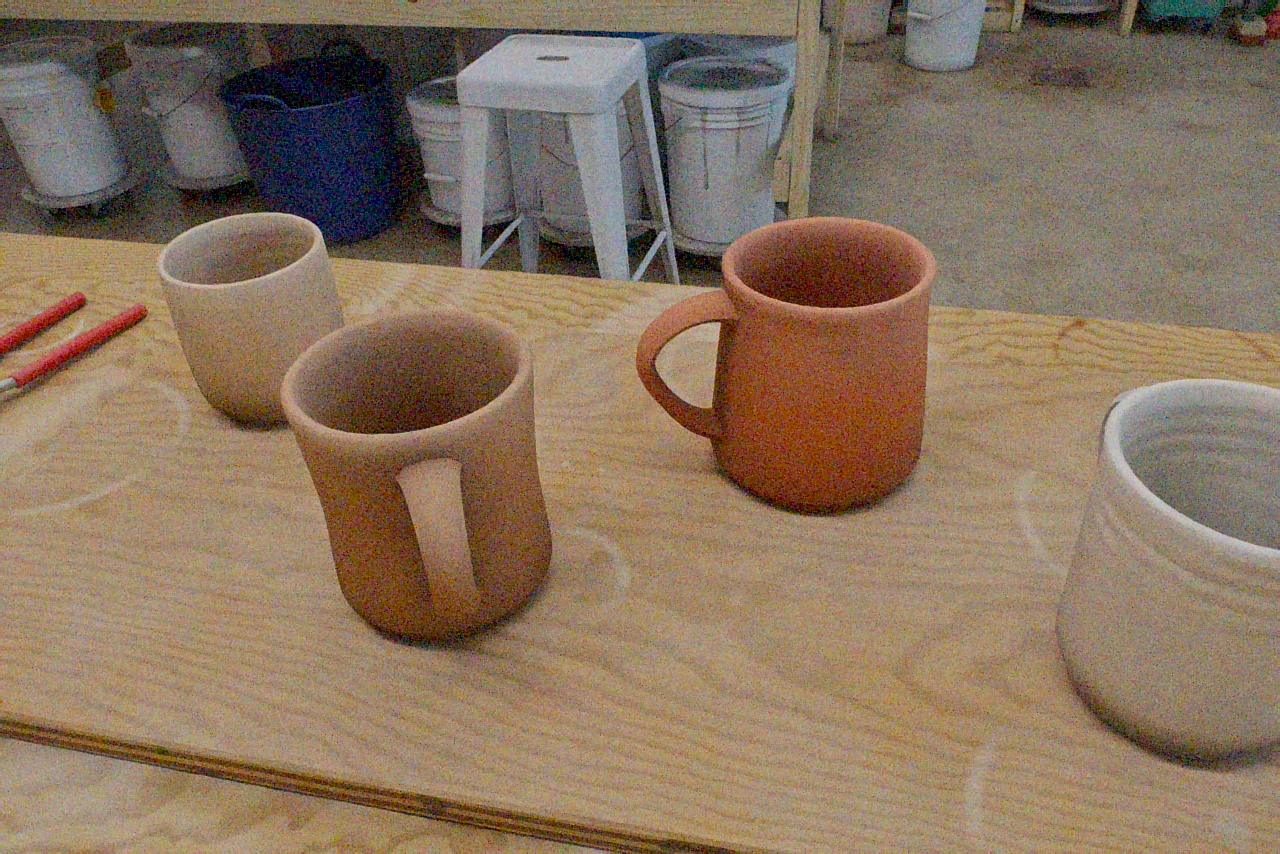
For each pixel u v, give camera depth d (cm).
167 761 36.6
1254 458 34.6
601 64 196.4
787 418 41.7
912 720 35.5
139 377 55.6
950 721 35.4
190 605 41.4
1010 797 33.0
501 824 34.2
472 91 193.2
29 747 38.0
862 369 40.2
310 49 310.5
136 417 52.5
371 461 33.4
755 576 41.5
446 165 263.4
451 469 33.5
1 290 68.1
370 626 40.1
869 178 302.5
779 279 46.5
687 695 36.8
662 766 34.4
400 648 39.1
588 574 42.0
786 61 260.9
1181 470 35.7
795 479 43.1
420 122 258.9
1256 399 33.6
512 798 33.7
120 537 45.0
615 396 52.3
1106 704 33.9
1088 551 33.2
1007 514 43.9
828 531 43.5
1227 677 30.5
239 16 236.3
